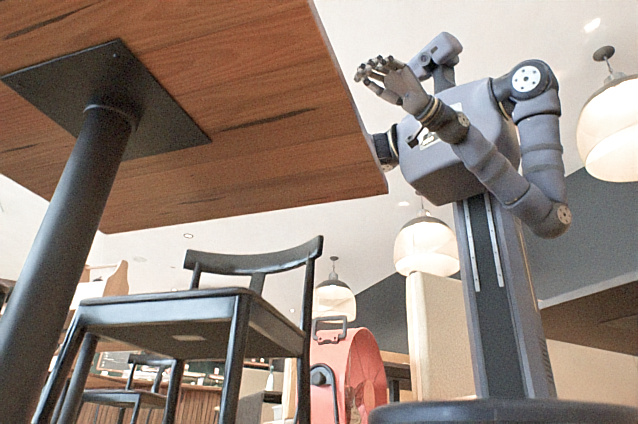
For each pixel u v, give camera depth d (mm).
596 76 3076
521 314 981
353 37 2873
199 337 990
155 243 5885
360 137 834
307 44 650
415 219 4108
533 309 999
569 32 2774
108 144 726
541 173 970
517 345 955
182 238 5711
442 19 2729
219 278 6973
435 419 684
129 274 6980
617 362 2982
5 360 539
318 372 1853
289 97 748
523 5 2624
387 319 6306
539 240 4233
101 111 747
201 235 5608
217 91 743
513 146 1084
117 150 741
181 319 861
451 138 909
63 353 907
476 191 1146
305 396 1087
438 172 1077
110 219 1178
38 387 559
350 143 851
